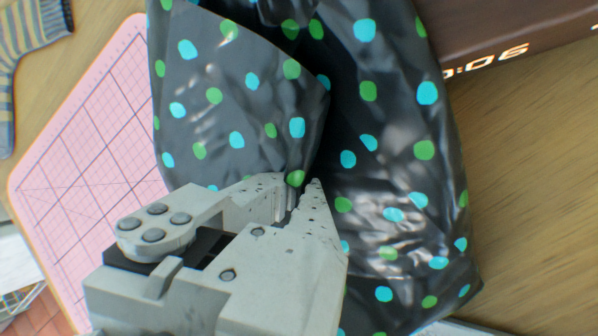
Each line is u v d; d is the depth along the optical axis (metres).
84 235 0.364
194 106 0.180
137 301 0.087
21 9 0.356
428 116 0.140
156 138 0.200
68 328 1.906
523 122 0.203
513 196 0.209
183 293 0.086
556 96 0.195
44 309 1.975
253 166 0.182
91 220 0.357
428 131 0.143
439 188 0.153
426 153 0.147
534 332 0.213
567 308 0.205
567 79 0.193
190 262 0.099
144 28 0.302
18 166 0.397
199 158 0.193
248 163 0.182
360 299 0.185
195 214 0.108
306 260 0.096
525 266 0.211
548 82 0.196
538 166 0.203
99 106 0.334
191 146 0.192
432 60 0.134
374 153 0.158
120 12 0.315
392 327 0.184
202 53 0.162
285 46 0.173
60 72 0.356
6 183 0.416
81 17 0.335
